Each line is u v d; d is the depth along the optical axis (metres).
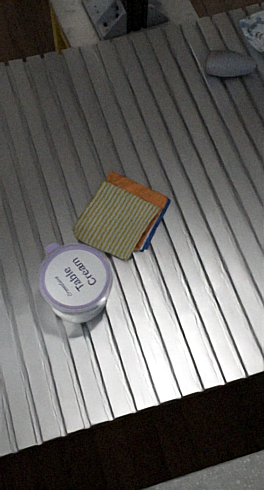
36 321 0.994
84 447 1.617
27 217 1.068
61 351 0.960
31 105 1.180
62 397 0.928
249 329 0.995
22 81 1.206
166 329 0.980
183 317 0.989
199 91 1.203
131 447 1.618
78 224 1.052
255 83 1.214
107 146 1.140
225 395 1.684
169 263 1.033
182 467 1.599
